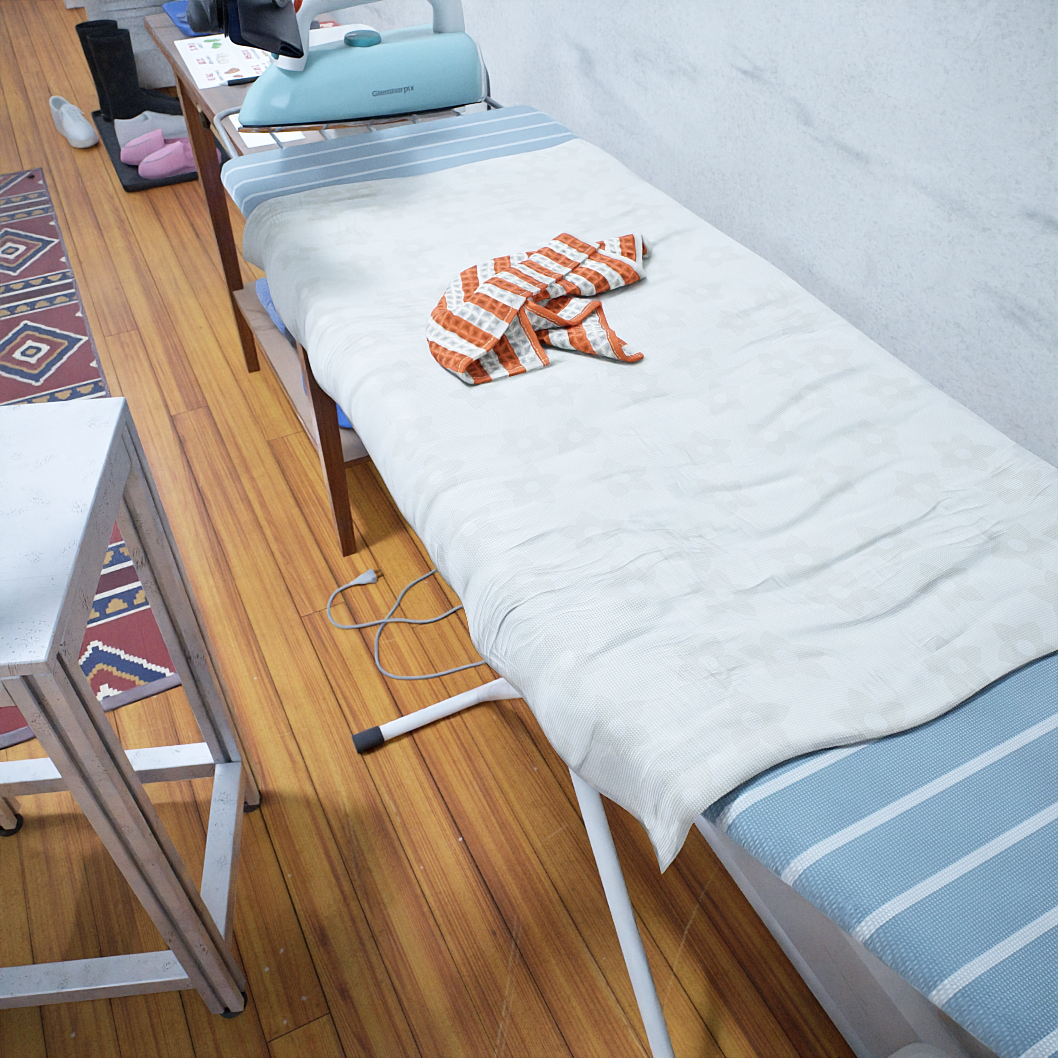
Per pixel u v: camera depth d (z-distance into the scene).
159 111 3.336
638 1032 1.187
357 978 1.234
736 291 0.756
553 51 1.112
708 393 0.654
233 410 2.143
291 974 1.238
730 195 0.902
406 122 1.313
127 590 1.731
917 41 0.658
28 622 0.718
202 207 2.912
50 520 0.802
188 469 1.991
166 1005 1.207
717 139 0.892
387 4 1.540
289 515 1.888
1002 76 0.608
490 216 0.853
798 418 0.631
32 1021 1.190
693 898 1.315
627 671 0.475
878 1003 1.094
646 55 0.950
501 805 1.421
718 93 0.870
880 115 0.709
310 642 1.650
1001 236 0.648
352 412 0.682
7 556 0.770
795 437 0.618
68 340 2.348
